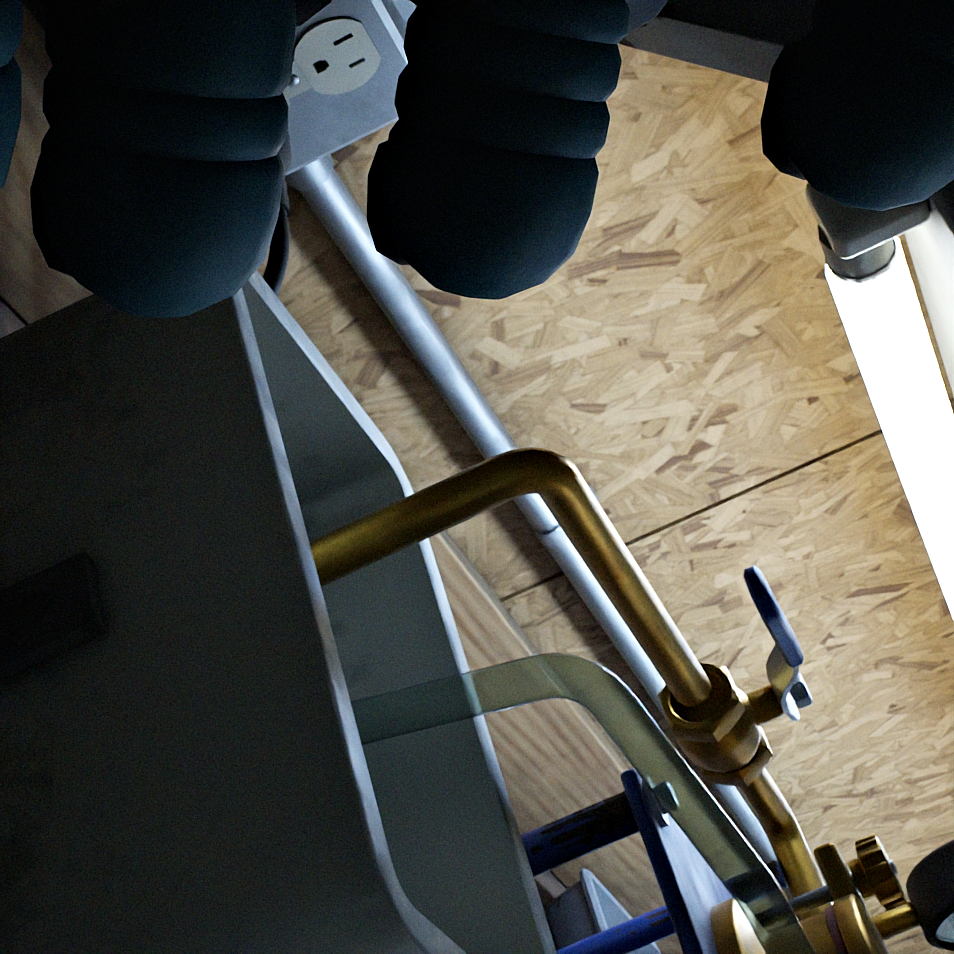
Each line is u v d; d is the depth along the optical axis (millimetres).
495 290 117
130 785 462
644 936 768
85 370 545
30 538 518
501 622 1100
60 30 104
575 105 112
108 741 471
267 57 105
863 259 685
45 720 482
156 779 460
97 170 104
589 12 110
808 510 1130
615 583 597
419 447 991
